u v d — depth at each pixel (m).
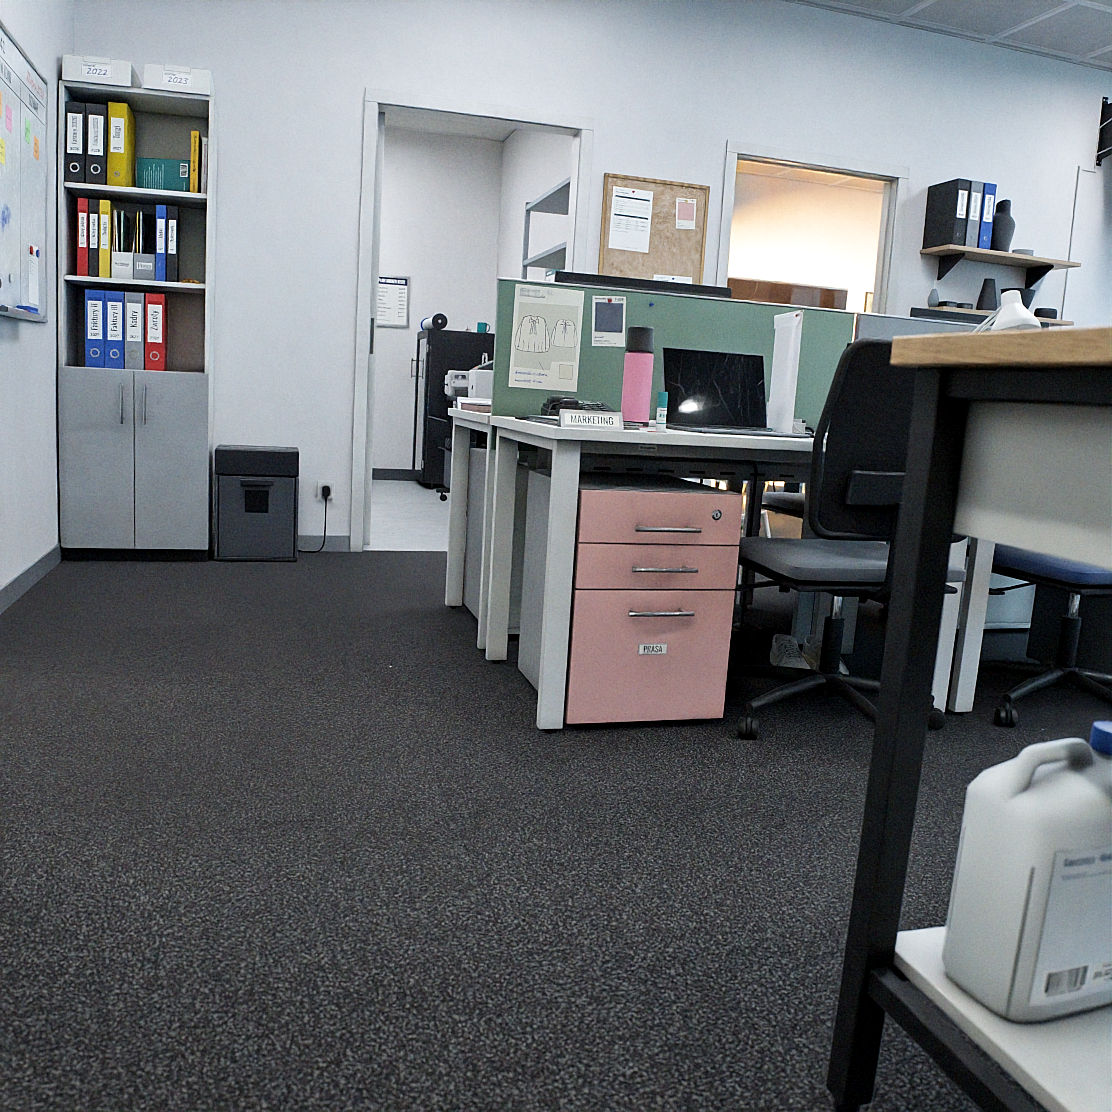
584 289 2.900
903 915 1.606
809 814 1.996
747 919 1.571
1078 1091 0.865
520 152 7.514
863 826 1.093
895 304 5.295
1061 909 0.939
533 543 2.707
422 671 2.842
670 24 4.720
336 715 2.423
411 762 2.152
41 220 3.579
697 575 2.410
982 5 4.696
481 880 1.650
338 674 2.762
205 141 4.036
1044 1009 0.958
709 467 2.933
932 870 1.772
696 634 2.437
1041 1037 0.944
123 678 2.600
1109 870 0.951
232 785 1.967
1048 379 0.845
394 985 1.340
